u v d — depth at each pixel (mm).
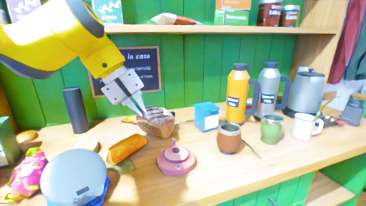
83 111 716
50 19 284
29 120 759
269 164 539
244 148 620
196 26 638
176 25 614
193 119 822
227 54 966
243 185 466
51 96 756
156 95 913
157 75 870
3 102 685
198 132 731
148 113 687
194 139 681
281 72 1139
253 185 481
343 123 737
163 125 647
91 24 313
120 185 468
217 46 931
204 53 920
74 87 696
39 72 317
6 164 525
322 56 965
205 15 855
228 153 585
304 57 1062
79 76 766
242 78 698
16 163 555
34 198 430
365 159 840
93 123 821
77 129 717
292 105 847
